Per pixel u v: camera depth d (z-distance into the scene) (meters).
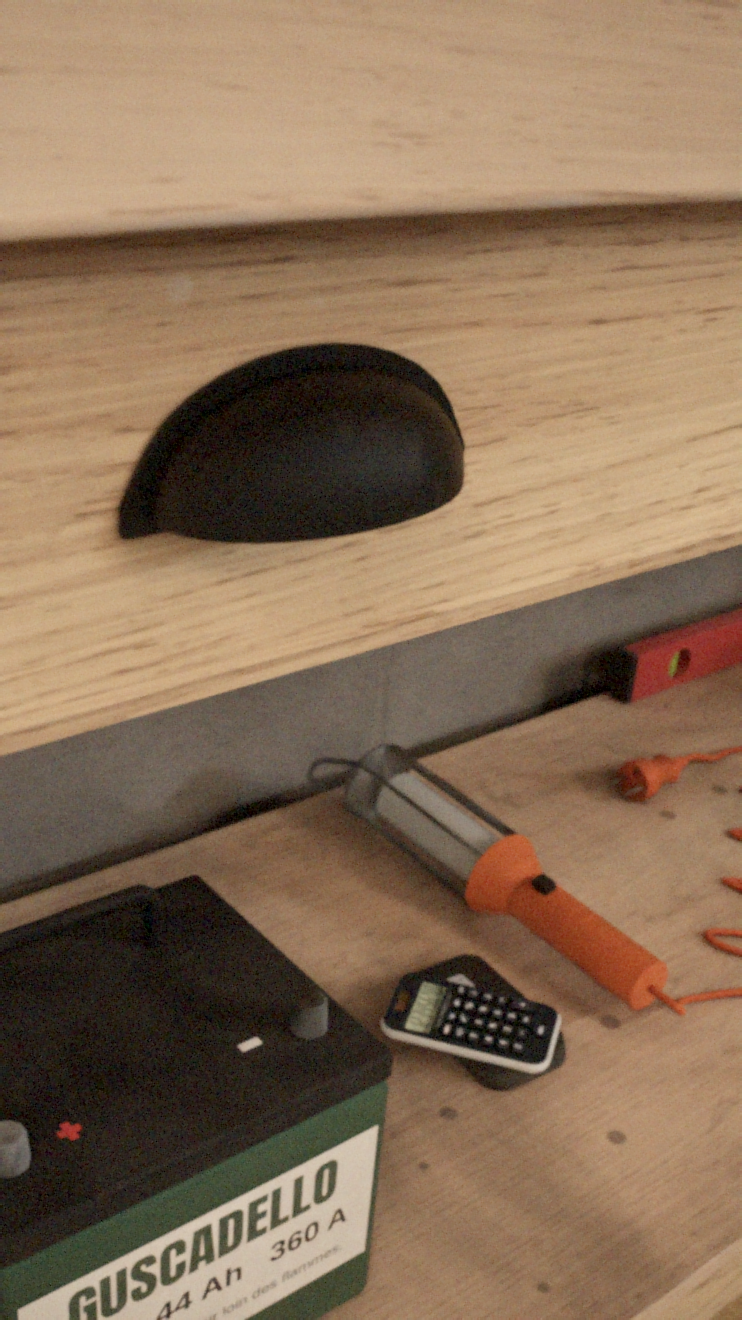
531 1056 0.874
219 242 0.305
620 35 0.278
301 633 0.369
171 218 0.233
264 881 1.059
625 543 0.440
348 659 1.207
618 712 1.340
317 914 1.028
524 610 1.328
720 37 0.295
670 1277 0.755
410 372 0.352
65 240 0.283
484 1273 0.751
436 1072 0.889
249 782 1.193
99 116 0.217
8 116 0.208
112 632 0.330
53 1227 0.555
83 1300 0.585
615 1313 0.732
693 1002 0.962
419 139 0.258
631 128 0.290
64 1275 0.572
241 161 0.236
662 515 0.446
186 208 0.234
